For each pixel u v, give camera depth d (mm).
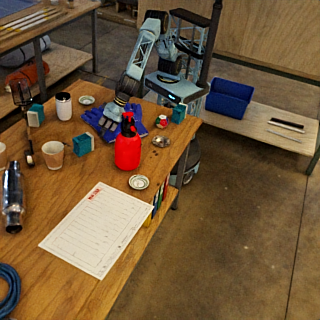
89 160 1764
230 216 2632
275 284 2231
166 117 2018
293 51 2530
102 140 1897
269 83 4373
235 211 2675
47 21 3077
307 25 2397
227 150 3246
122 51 4664
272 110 3488
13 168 1555
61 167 1705
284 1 2372
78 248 1366
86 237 1409
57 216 1476
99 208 1530
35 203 1518
